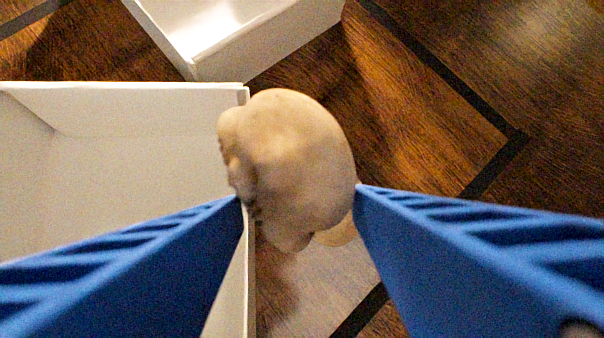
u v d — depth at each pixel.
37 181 0.361
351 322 0.373
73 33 0.437
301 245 0.080
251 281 0.318
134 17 0.454
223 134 0.077
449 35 0.503
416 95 0.466
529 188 0.444
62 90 0.313
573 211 0.441
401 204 0.058
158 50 0.444
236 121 0.077
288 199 0.066
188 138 0.410
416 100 0.464
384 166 0.431
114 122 0.367
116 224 0.373
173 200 0.387
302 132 0.068
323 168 0.067
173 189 0.391
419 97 0.466
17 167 0.334
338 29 0.484
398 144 0.442
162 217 0.064
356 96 0.456
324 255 0.391
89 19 0.446
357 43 0.481
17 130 0.336
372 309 0.379
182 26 0.454
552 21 0.533
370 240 0.074
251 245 0.328
